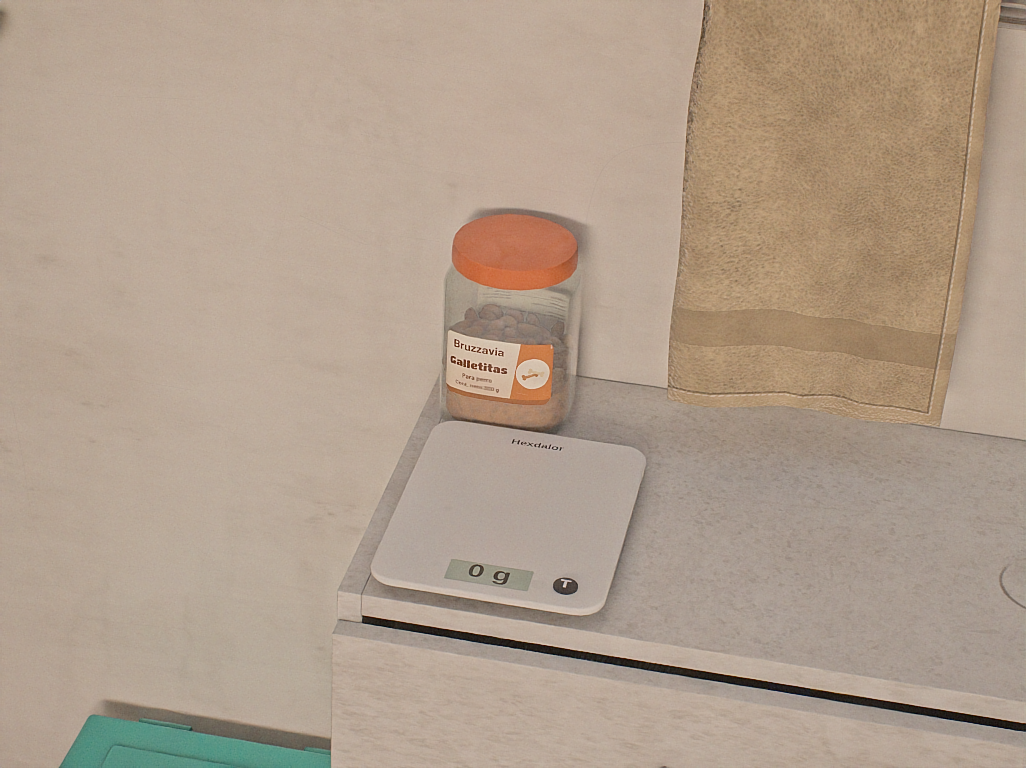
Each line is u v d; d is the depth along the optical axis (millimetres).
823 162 1651
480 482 1726
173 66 1838
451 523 1678
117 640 2151
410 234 1871
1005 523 1744
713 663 1595
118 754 2089
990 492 1780
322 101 1827
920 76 1606
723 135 1653
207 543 2072
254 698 2152
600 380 1898
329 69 1812
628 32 1745
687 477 1778
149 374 1992
